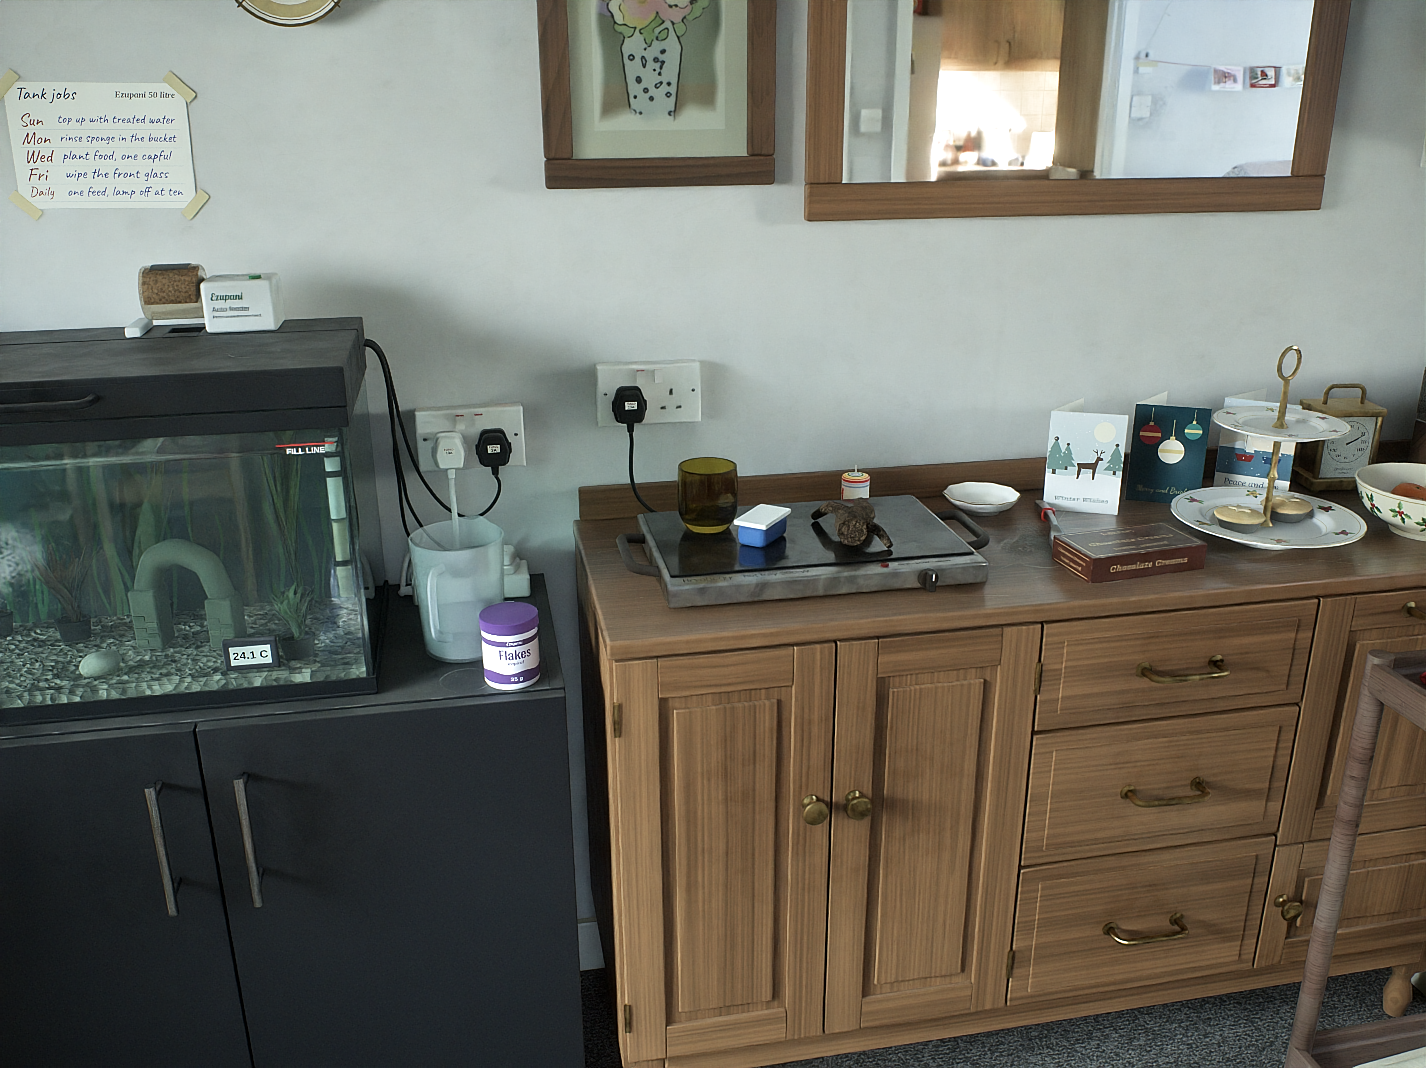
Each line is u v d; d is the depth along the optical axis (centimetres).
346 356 136.2
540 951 156.1
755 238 172.0
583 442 177.1
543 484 178.0
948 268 178.8
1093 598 150.1
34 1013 145.4
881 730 151.1
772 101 164.0
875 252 175.9
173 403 129.1
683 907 153.7
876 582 149.8
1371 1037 171.9
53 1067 148.3
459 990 155.7
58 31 147.2
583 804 197.0
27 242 154.3
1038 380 187.5
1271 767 163.8
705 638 141.2
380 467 172.6
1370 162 185.9
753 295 174.6
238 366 131.4
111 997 146.6
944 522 176.3
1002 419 188.5
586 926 203.2
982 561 152.1
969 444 188.8
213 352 138.5
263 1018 151.6
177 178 155.1
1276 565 159.9
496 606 147.6
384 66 155.5
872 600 149.9
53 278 156.3
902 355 181.9
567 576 183.5
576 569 180.0
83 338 147.1
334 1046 155.0
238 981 150.1
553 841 151.0
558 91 158.5
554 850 151.5
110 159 152.9
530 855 151.1
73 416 127.6
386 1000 154.2
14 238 153.9
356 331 150.2
